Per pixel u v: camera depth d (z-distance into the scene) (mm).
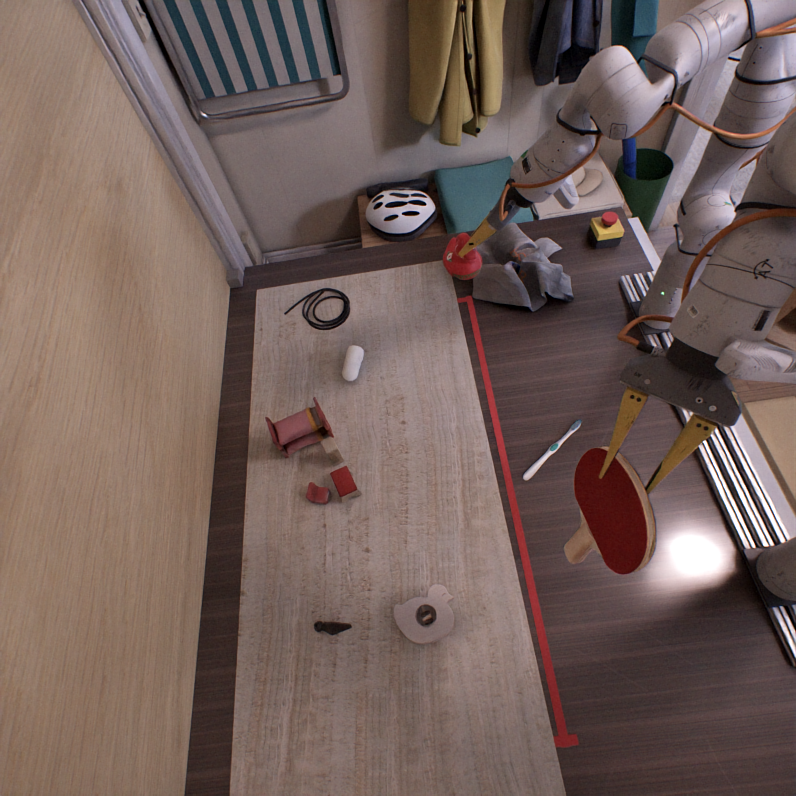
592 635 915
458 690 894
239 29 1480
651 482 553
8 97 697
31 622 604
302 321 1370
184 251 1192
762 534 954
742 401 1903
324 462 1149
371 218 1848
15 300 655
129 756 740
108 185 912
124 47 975
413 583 994
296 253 2281
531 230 1449
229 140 1819
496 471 1093
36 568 623
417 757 851
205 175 1671
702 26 595
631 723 843
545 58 1555
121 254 920
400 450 1143
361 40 1589
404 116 1812
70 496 700
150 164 1087
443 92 1599
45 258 722
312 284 1436
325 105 1749
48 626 628
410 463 1124
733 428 1062
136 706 772
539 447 1110
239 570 1046
